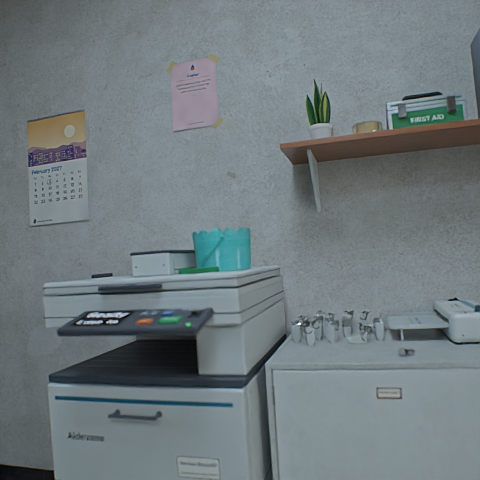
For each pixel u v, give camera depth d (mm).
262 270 1316
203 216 1794
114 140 1911
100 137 1931
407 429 1035
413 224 1572
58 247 1990
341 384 1079
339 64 1646
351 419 1072
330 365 1087
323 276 1660
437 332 1366
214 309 1066
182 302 1089
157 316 1042
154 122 1858
